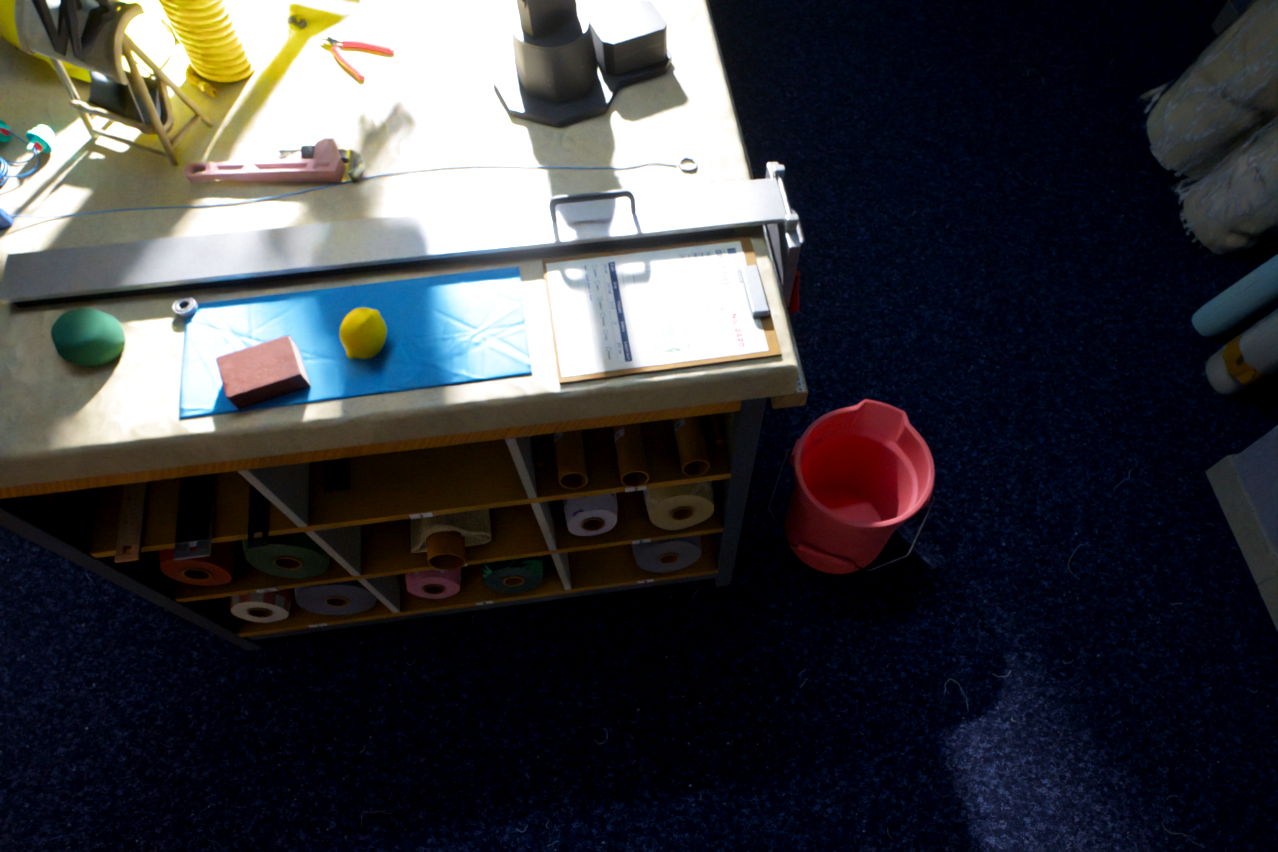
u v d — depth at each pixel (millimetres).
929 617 1711
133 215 995
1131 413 1920
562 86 1052
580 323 941
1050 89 2343
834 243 2102
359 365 915
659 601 1712
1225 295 1911
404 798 1547
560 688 1636
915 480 1569
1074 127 2285
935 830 1545
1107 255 2106
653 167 1045
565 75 1040
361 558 1374
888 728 1619
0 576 1702
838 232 2117
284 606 1490
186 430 880
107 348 894
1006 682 1660
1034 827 1551
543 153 1051
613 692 1635
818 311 2016
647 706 1625
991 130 2274
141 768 1558
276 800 1541
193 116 1027
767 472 1837
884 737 1612
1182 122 2093
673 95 1097
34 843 1502
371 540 1387
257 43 1119
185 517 1161
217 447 901
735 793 1564
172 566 1261
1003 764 1596
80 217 992
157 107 992
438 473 1204
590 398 923
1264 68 1898
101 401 892
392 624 1680
